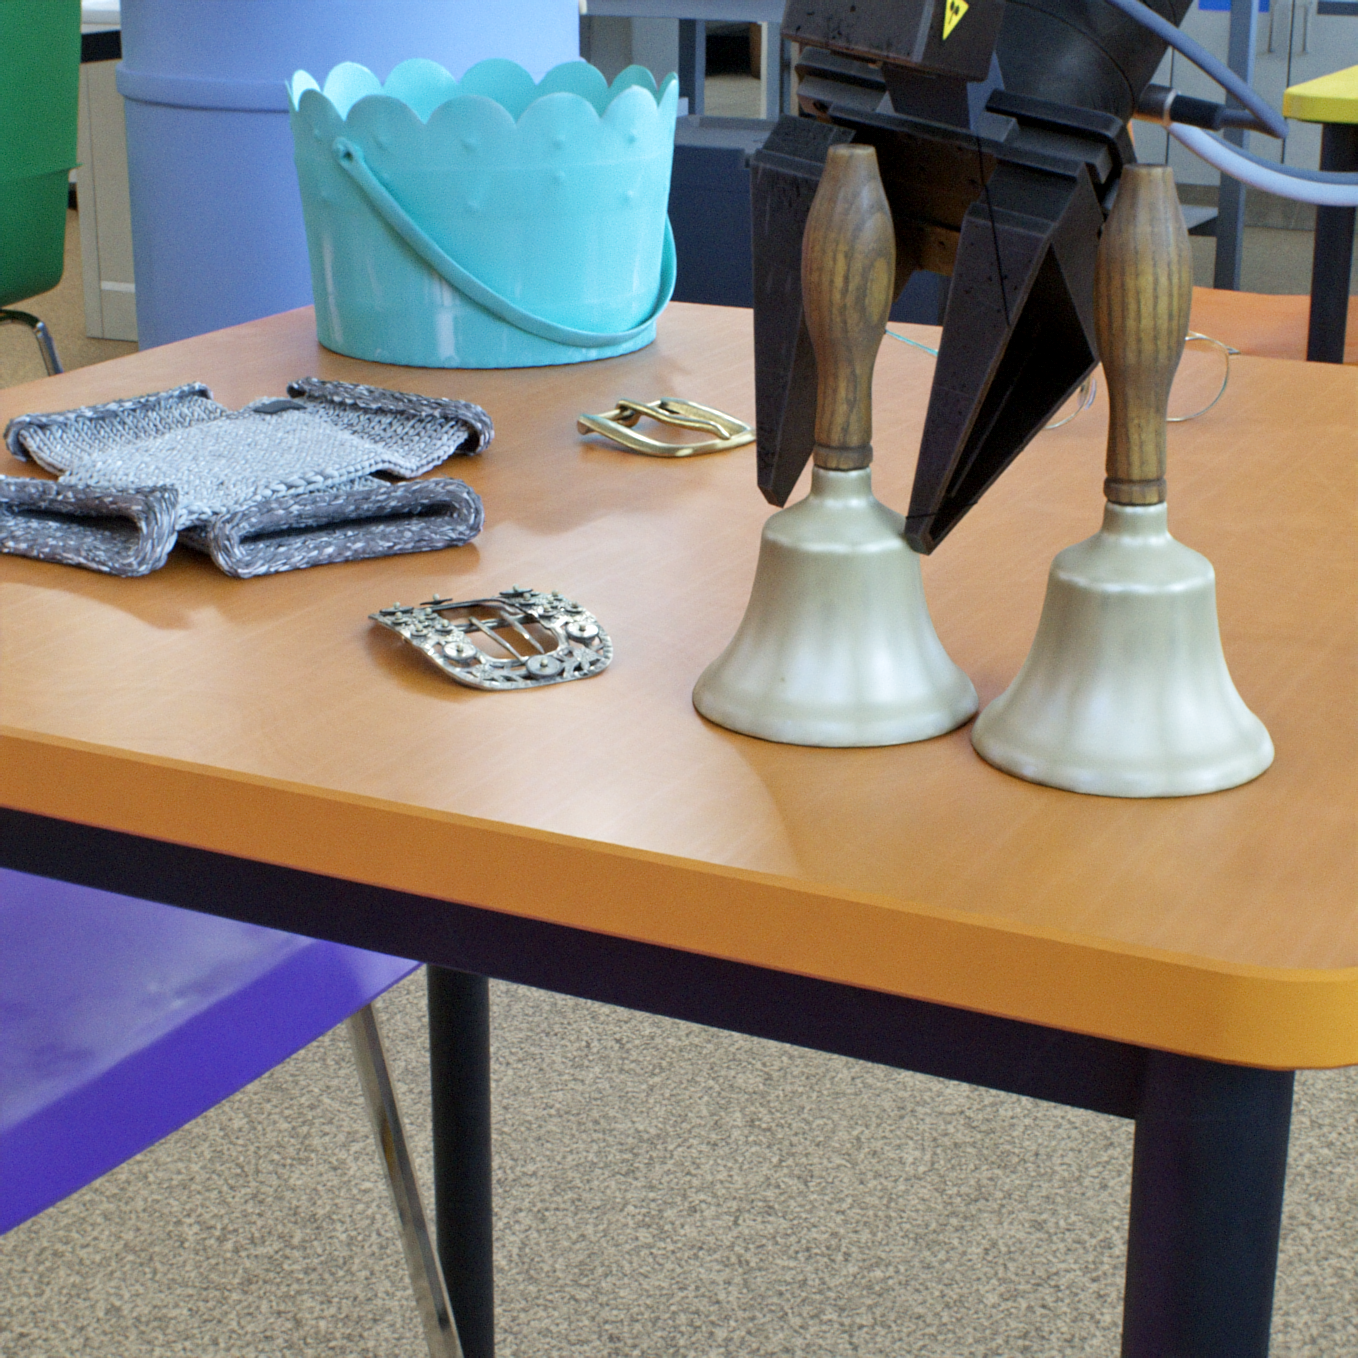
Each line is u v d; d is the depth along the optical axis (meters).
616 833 0.663
